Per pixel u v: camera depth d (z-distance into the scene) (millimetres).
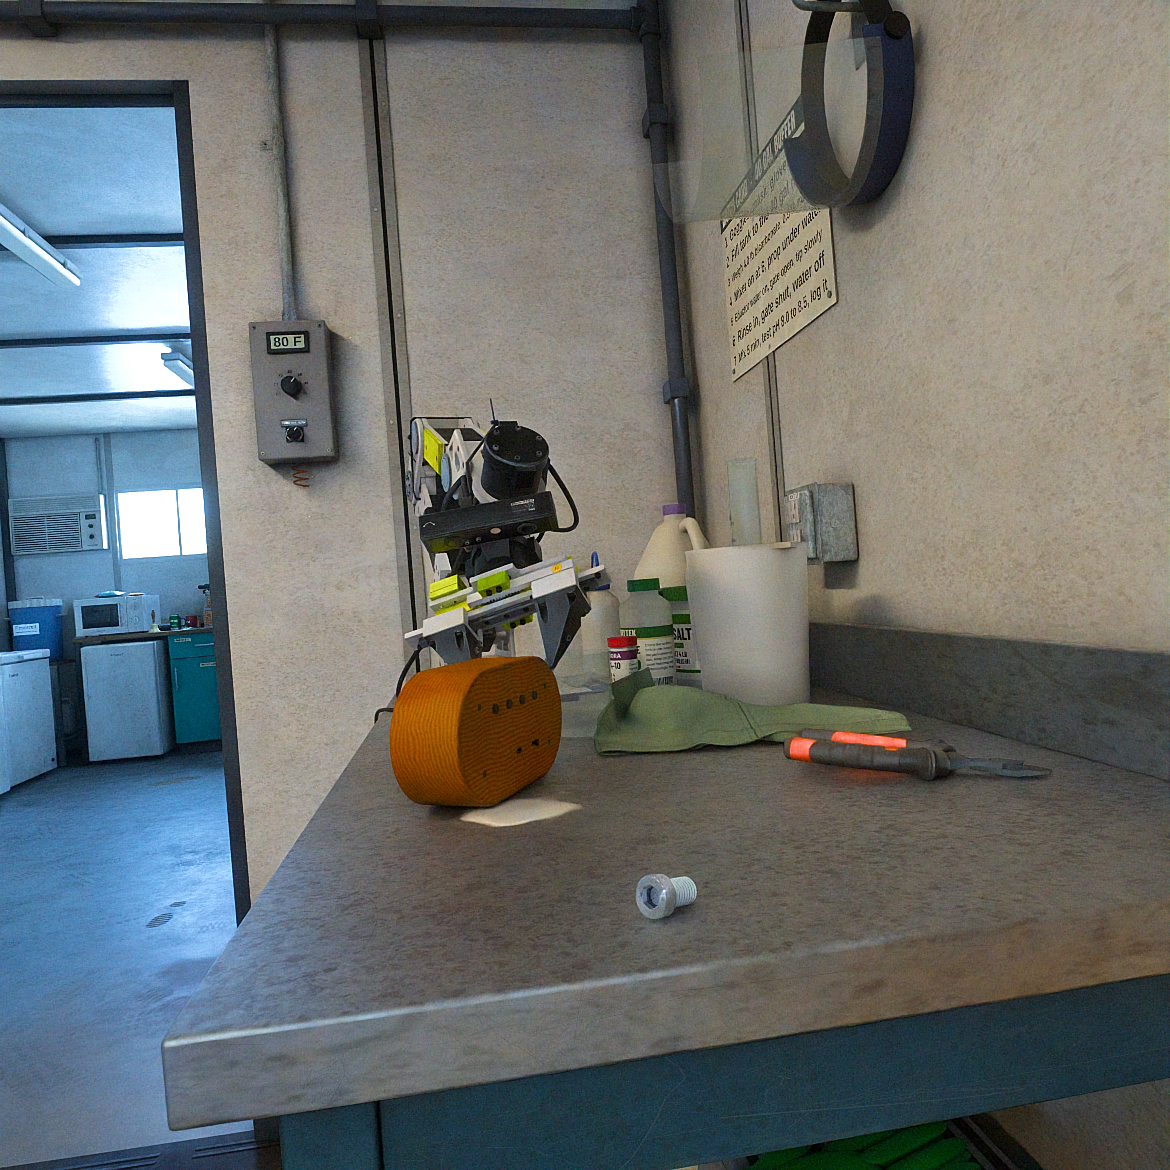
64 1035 2127
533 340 1737
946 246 853
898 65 863
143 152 2618
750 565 940
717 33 1467
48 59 1610
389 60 1700
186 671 6156
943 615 911
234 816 1649
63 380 5039
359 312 1689
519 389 1733
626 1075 382
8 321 3984
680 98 1712
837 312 1102
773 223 1280
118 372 4966
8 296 3680
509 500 786
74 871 3519
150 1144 1662
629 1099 382
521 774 706
